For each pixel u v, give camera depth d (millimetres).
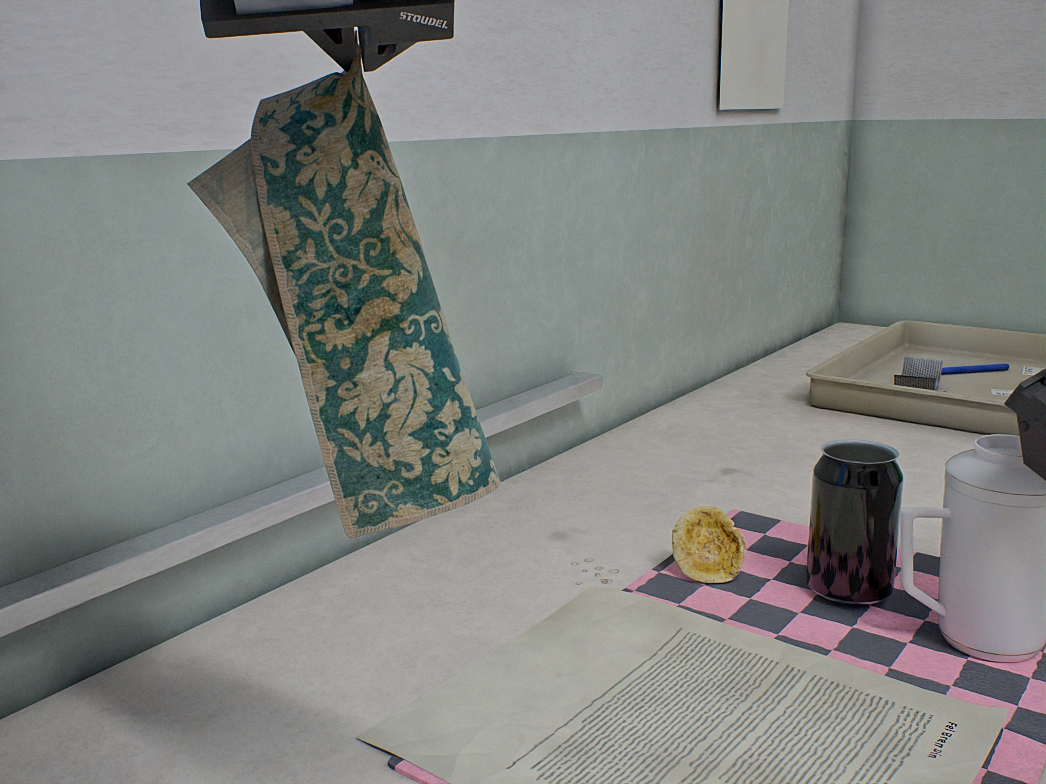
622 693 670
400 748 616
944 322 1750
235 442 793
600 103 1131
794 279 1662
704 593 808
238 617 788
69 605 653
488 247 1010
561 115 1075
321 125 408
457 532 940
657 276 1293
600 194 1159
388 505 446
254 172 416
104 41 659
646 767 593
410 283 435
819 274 1749
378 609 797
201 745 628
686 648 721
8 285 633
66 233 658
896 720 634
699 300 1398
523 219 1049
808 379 1448
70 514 690
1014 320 1683
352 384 433
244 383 792
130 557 687
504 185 1015
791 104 1549
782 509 982
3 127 616
